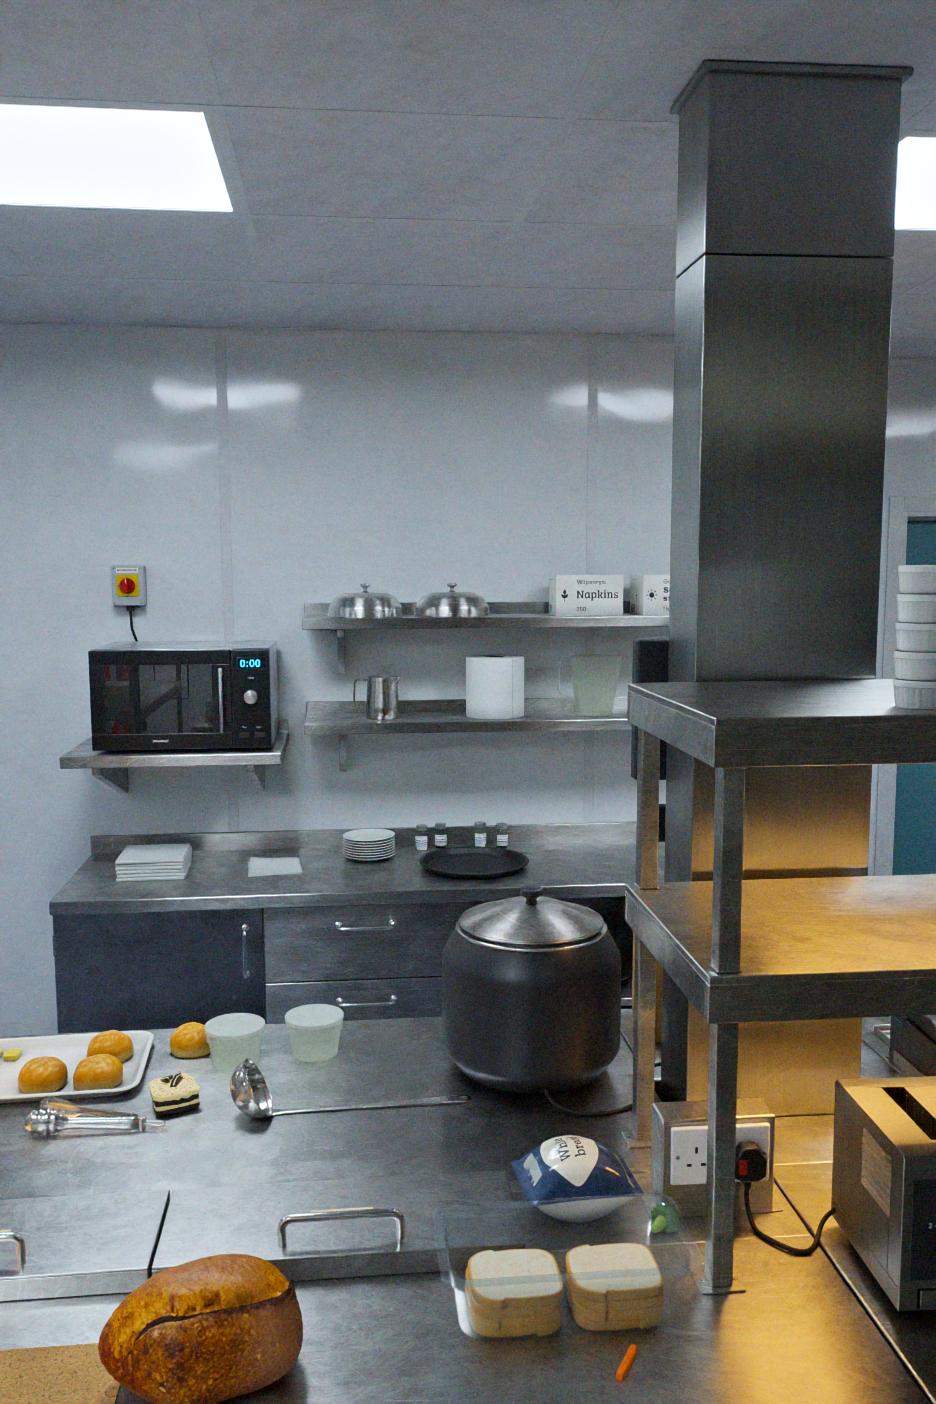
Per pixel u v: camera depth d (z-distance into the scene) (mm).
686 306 1915
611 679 3993
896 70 1803
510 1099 2072
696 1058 1980
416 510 3856
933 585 1472
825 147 1818
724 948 1472
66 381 3695
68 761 3376
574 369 3853
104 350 3695
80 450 3724
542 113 1981
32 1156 1880
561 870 3634
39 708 3808
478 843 3922
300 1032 2373
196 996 3412
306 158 2195
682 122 1924
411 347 3791
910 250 2853
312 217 2556
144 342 3705
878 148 1827
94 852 3863
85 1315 1481
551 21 1651
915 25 1671
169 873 3537
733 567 1884
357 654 3893
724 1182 1510
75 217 2562
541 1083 2040
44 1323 1466
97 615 3791
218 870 3648
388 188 2368
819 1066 2005
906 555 4487
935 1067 2064
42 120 2018
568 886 3462
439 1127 1969
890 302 1858
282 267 2985
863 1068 2198
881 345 1865
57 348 3680
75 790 3852
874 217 1839
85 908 3322
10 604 3759
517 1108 2037
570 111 1971
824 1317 1472
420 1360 1394
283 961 3426
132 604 3738
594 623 3679
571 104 1941
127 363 3707
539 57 1766
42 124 2036
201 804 3900
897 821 4615
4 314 3534
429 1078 2158
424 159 2201
